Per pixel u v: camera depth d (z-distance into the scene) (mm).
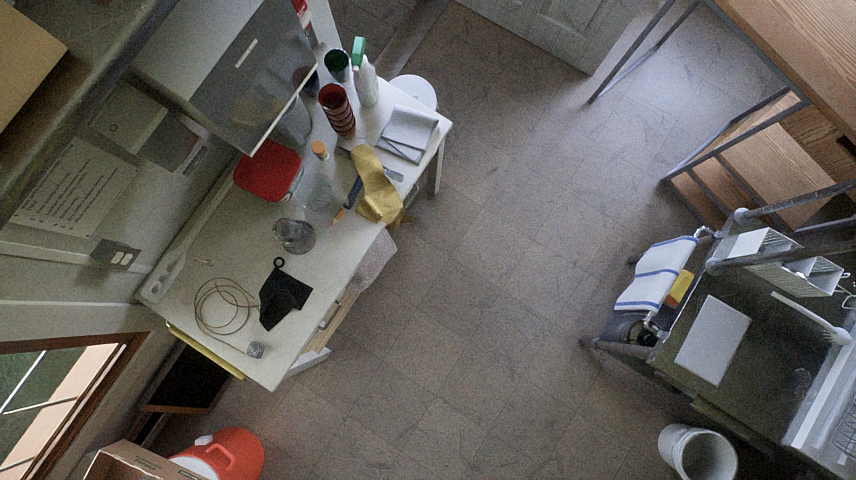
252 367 1478
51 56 659
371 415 2288
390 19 2559
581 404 2297
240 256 1524
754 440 2037
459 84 2511
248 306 1498
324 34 1609
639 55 2535
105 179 1125
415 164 1565
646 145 2469
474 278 2376
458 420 2286
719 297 1490
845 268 2387
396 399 2298
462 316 2351
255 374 1475
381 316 2351
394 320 2348
